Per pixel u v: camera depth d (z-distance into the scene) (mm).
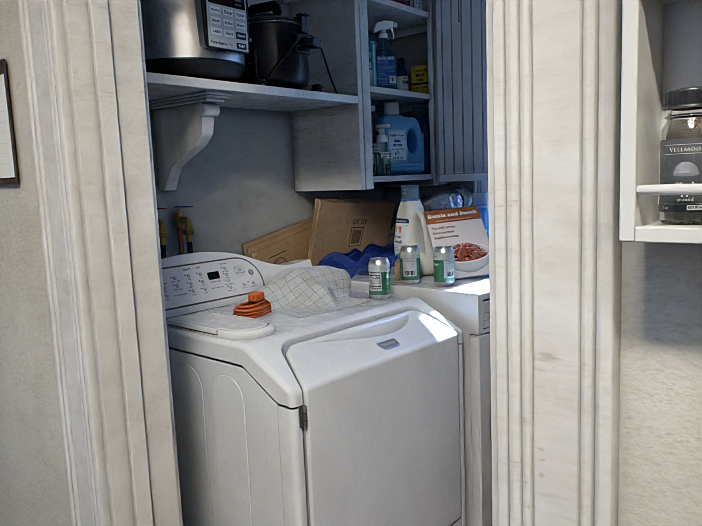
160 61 1731
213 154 2226
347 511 1564
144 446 1255
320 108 2413
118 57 1182
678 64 540
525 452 658
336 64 2340
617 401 605
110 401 1206
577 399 620
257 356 1484
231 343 1537
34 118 1184
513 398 657
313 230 2438
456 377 1889
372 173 2388
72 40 1114
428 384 1785
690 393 572
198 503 1720
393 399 1672
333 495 1523
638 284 587
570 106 588
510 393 659
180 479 1769
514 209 630
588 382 608
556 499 648
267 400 1473
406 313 1888
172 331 1699
